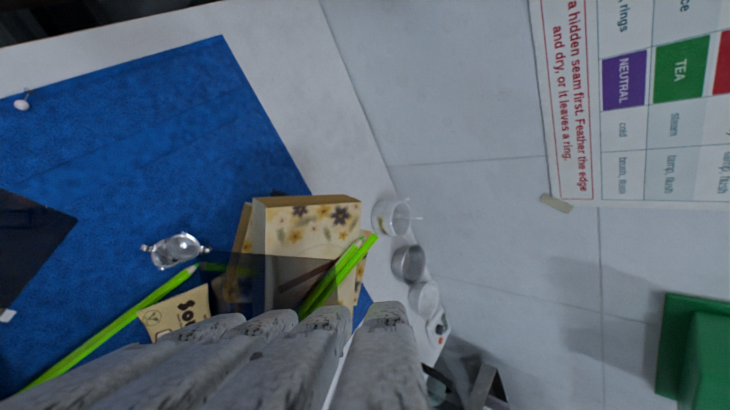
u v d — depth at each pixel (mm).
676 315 404
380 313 86
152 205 293
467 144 441
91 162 259
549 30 306
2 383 227
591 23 285
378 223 523
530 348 649
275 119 392
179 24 308
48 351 244
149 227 292
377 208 530
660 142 309
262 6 374
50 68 242
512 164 419
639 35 272
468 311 703
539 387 721
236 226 355
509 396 839
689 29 253
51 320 245
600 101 317
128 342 283
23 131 230
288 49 403
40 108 236
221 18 338
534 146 387
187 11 313
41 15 706
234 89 348
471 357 831
